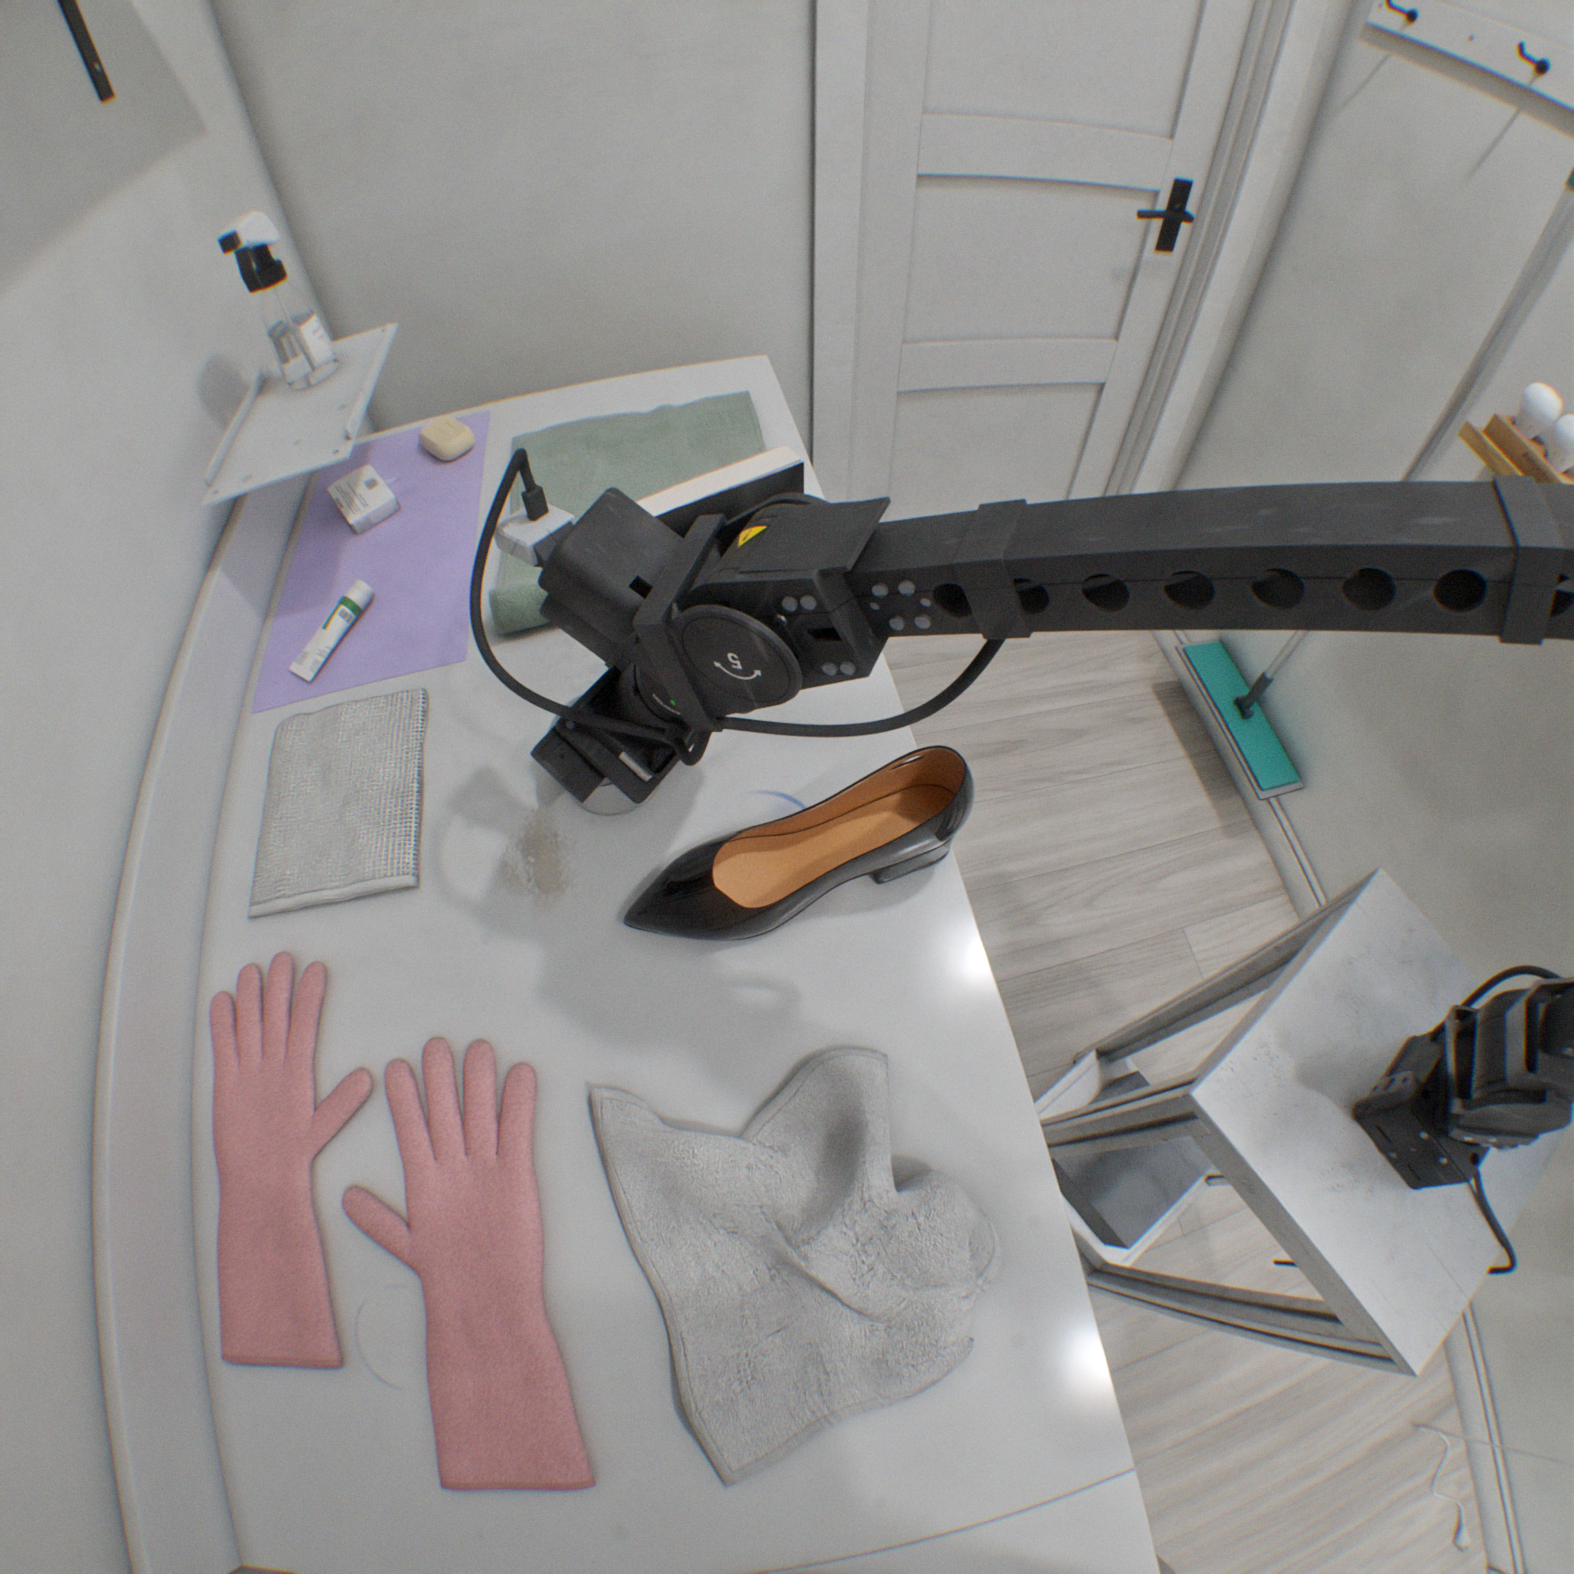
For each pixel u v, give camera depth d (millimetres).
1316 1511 822
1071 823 1567
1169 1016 945
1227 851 1529
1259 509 190
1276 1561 780
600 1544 311
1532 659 801
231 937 508
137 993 412
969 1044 480
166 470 530
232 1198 395
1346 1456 871
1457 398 760
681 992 499
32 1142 287
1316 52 717
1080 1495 325
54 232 332
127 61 353
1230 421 1348
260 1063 452
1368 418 998
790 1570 307
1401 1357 367
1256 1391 971
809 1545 316
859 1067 451
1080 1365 371
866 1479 339
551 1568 299
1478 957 968
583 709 413
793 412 1266
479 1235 405
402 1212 415
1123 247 1127
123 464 466
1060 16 749
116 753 451
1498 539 142
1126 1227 948
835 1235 389
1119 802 1592
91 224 373
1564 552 130
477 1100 445
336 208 749
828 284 1047
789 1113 451
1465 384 738
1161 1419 966
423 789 578
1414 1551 728
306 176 693
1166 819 1570
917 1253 386
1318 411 1105
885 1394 360
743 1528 322
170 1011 443
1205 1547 821
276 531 717
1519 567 140
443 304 930
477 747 598
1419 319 821
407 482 785
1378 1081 479
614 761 435
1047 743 1669
